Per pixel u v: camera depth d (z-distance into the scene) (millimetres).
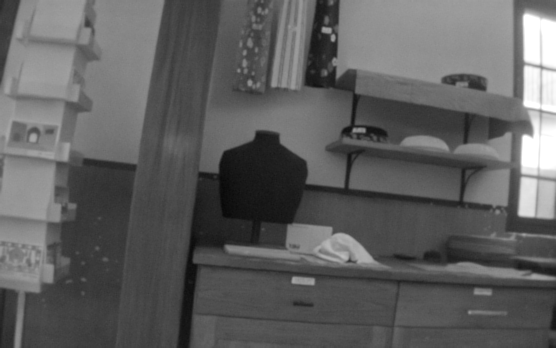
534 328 1393
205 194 1738
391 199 1834
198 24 1364
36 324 1618
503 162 1665
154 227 1305
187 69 1350
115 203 1692
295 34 1713
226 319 1256
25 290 1240
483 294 1361
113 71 1725
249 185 1473
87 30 1307
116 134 1710
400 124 1863
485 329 1357
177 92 1341
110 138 1706
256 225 1543
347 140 1588
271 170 1490
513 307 1375
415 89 1628
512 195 1950
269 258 1311
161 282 1296
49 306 1630
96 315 1651
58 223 1373
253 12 1714
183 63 1350
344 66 1849
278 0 1833
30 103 1278
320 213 1791
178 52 1350
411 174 1853
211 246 1489
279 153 1517
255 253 1304
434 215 1854
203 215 1732
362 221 1811
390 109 1861
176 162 1327
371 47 1871
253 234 1542
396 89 1618
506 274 1416
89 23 1383
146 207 1306
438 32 1919
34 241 1253
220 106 1770
